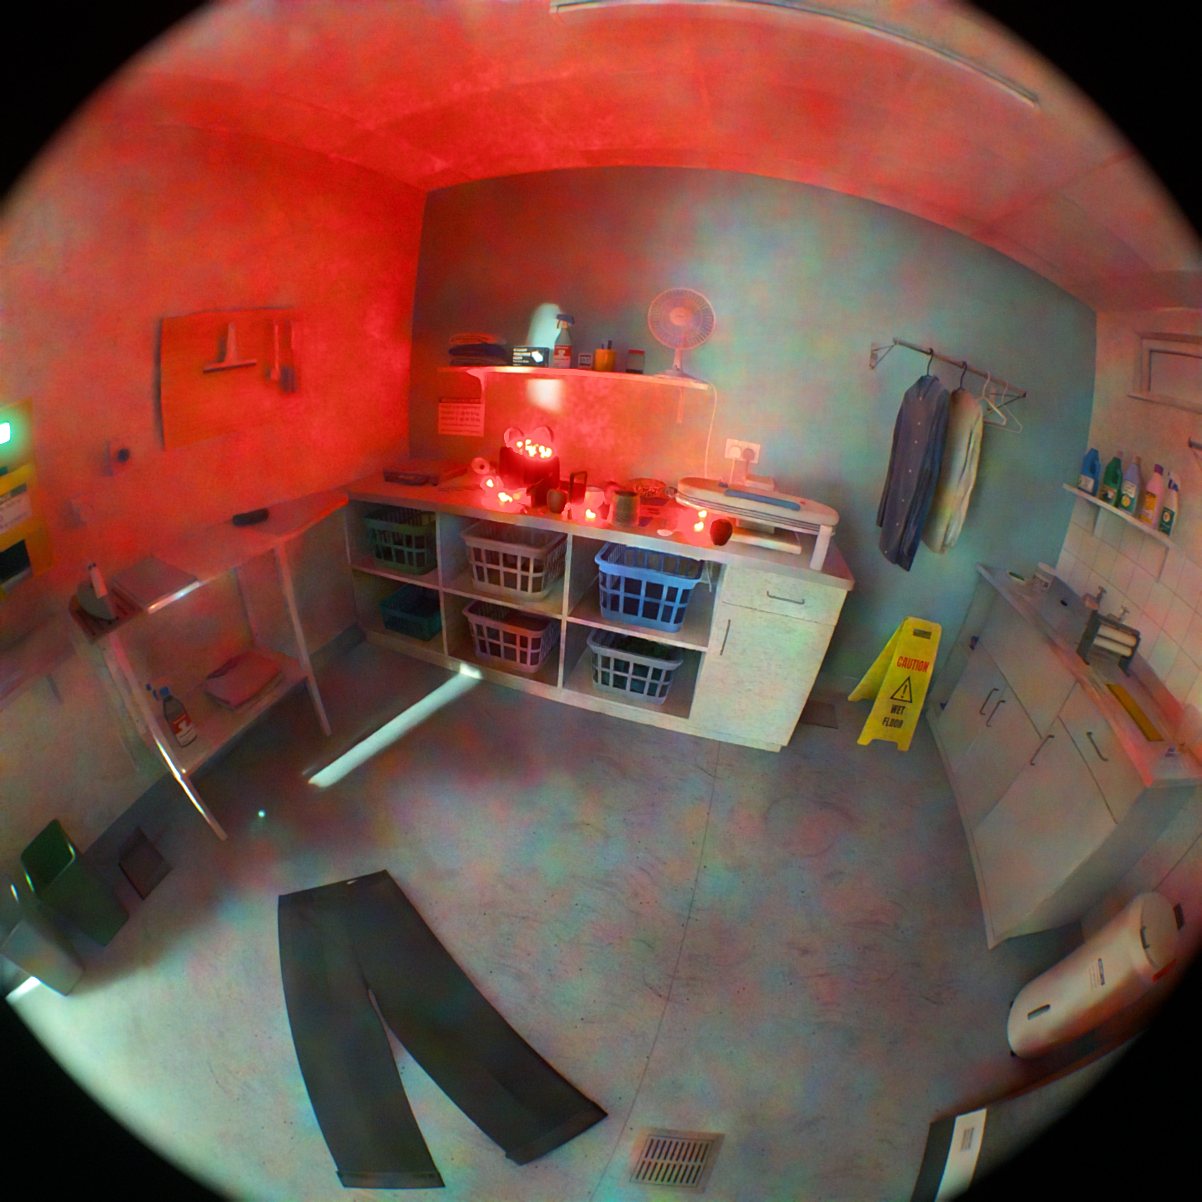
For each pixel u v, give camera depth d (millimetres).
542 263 1766
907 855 1273
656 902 1202
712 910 1170
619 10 362
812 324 1561
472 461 2168
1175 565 607
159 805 1078
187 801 1170
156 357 846
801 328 1585
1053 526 1451
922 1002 711
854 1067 583
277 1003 665
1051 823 767
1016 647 1268
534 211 1646
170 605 1160
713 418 1848
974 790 1298
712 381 1810
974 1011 589
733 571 1507
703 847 1398
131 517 938
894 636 1820
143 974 494
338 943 913
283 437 1532
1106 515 1084
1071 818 680
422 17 341
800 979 910
